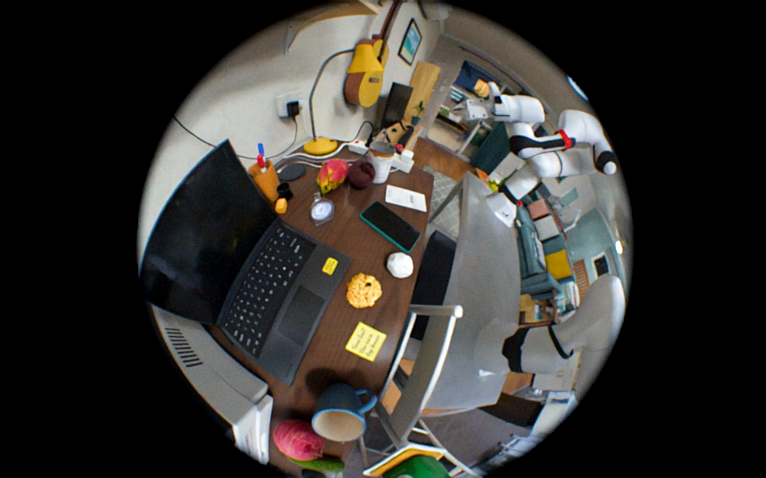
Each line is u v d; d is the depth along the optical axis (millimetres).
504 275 409
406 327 354
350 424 108
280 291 212
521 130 202
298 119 335
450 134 3559
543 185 1888
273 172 244
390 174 440
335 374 184
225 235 146
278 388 133
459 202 1714
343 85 388
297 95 231
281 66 109
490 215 541
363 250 304
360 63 173
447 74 1141
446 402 194
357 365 203
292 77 173
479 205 543
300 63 144
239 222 170
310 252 260
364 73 336
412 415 137
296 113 265
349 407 110
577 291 1228
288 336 183
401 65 619
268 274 217
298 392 144
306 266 247
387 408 573
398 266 268
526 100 116
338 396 129
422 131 2374
